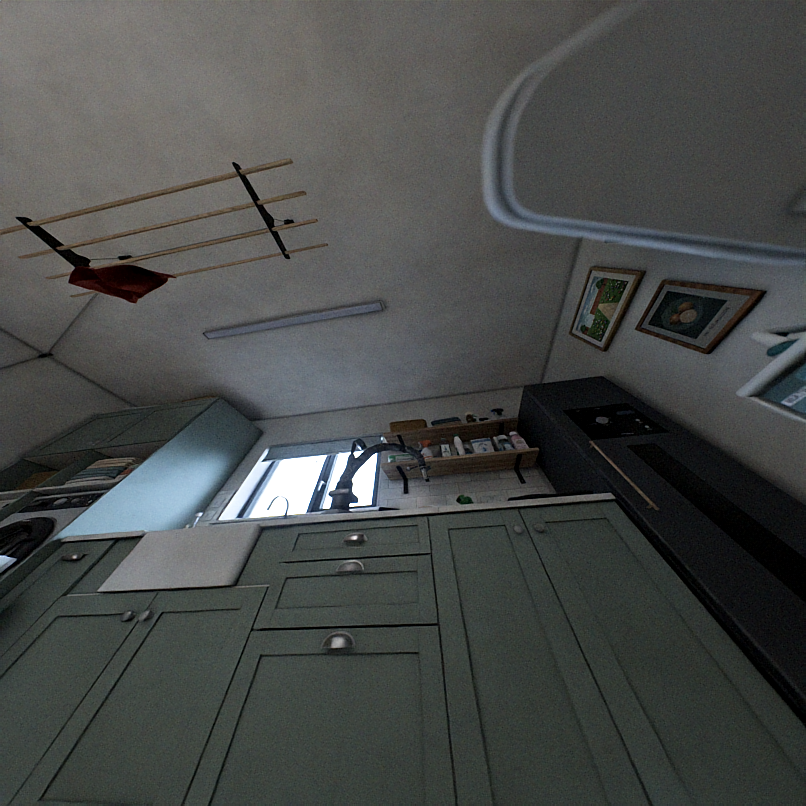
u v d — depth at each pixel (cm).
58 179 125.9
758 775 44.9
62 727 64.6
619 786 45.9
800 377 45.3
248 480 208.3
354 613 74.9
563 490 137.3
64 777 57.9
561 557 78.2
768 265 76.6
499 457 155.7
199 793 52.7
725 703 51.7
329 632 72.0
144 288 120.3
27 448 188.9
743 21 15.2
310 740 56.6
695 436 105.9
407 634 68.8
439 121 114.4
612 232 24.7
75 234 144.0
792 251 26.5
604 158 19.8
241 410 272.6
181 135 115.6
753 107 17.9
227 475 209.1
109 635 81.3
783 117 18.4
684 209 22.5
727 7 14.9
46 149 117.8
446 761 51.0
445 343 211.0
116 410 246.3
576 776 47.7
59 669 75.8
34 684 73.7
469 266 163.7
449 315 190.8
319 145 119.3
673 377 114.4
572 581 72.7
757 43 15.9
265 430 265.5
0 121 110.8
